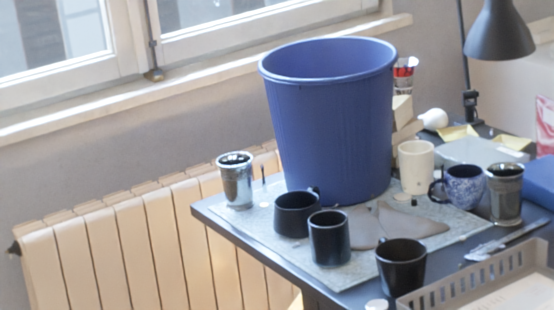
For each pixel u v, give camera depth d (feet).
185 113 9.106
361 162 7.480
